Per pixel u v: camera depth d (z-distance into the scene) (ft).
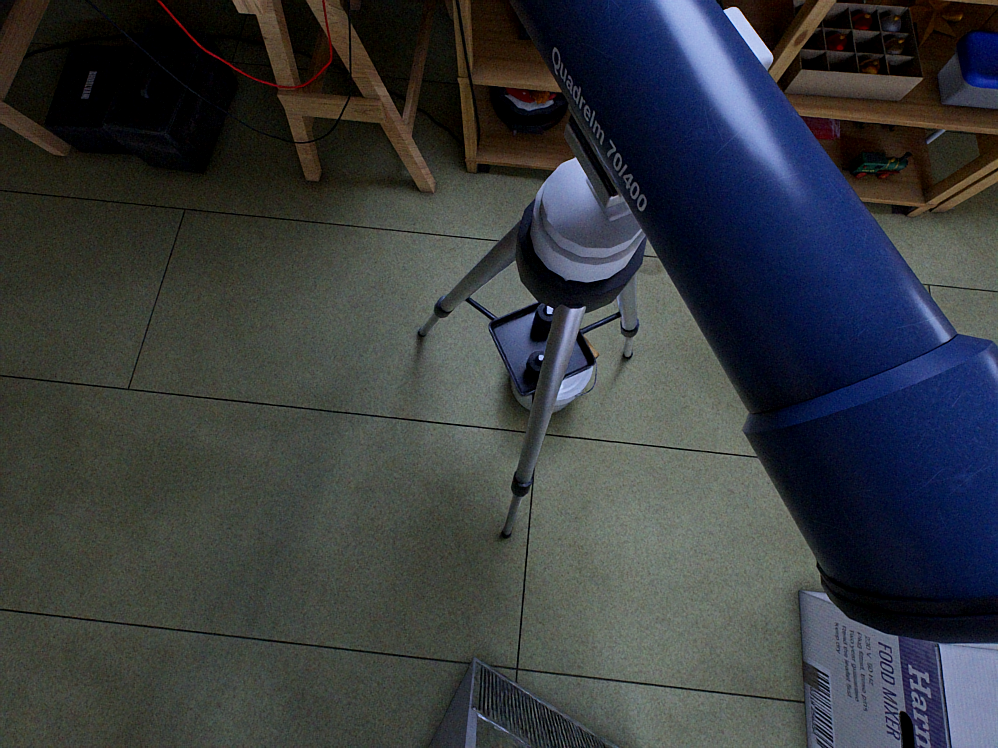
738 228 0.536
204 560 3.744
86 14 5.169
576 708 3.511
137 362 4.157
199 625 3.623
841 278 0.489
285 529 3.812
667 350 4.248
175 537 3.786
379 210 4.582
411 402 4.095
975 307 4.395
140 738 3.427
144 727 3.445
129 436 3.989
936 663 2.566
